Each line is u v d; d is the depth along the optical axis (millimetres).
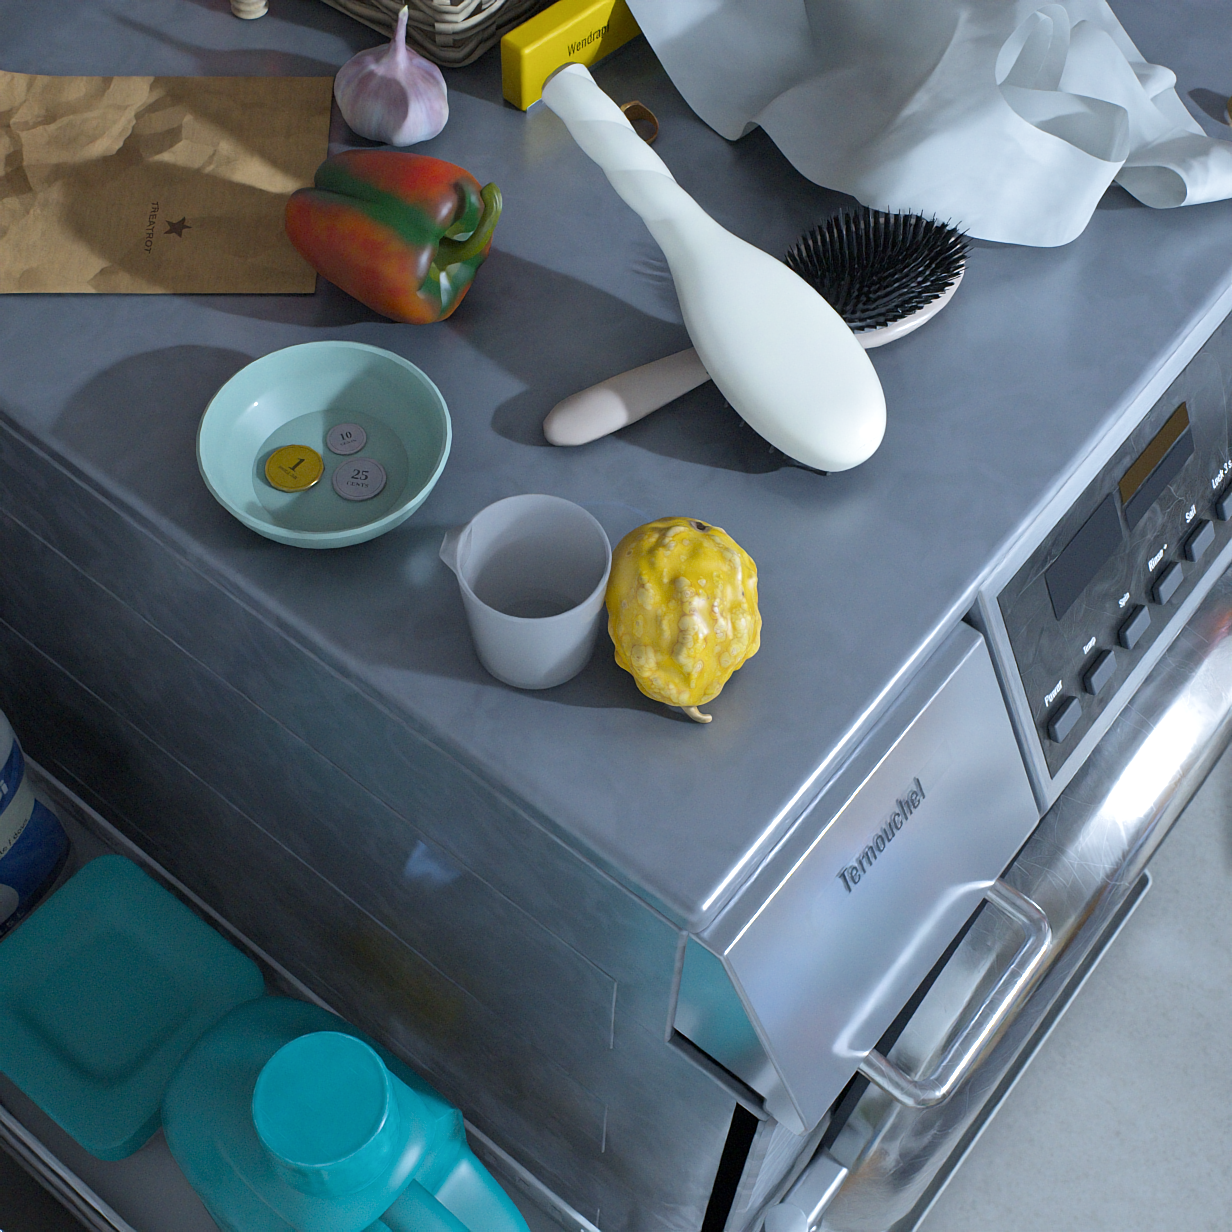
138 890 1021
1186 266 866
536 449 792
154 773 1094
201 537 760
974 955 922
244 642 800
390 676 725
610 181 796
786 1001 725
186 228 858
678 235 777
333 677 752
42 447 799
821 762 710
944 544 770
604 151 789
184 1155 820
